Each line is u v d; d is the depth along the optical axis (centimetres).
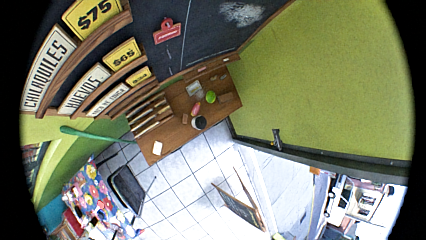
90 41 7.3
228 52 66.6
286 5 28.0
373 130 17.3
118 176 68.5
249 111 118.6
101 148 88.4
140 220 124.3
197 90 78.1
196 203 159.3
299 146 73.5
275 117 87.9
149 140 69.3
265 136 111.0
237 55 72.9
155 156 70.6
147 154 68.5
